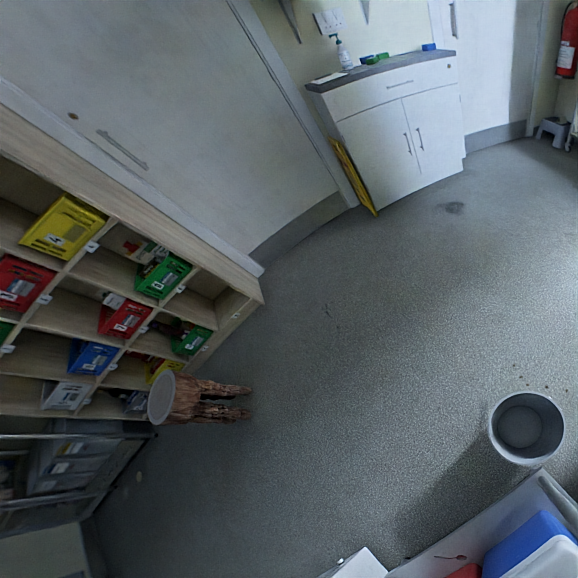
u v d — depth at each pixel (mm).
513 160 1624
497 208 1427
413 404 1084
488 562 672
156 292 645
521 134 1730
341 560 767
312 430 1039
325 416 1060
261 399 1073
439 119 1033
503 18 724
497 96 1252
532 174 1560
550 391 1105
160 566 710
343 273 1288
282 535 875
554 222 1396
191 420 730
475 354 1149
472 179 1532
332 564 853
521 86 1244
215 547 806
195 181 617
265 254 1240
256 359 1138
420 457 1021
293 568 826
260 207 978
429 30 660
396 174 1230
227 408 883
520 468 1013
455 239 1344
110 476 746
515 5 669
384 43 631
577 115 1514
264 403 1068
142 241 559
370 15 493
